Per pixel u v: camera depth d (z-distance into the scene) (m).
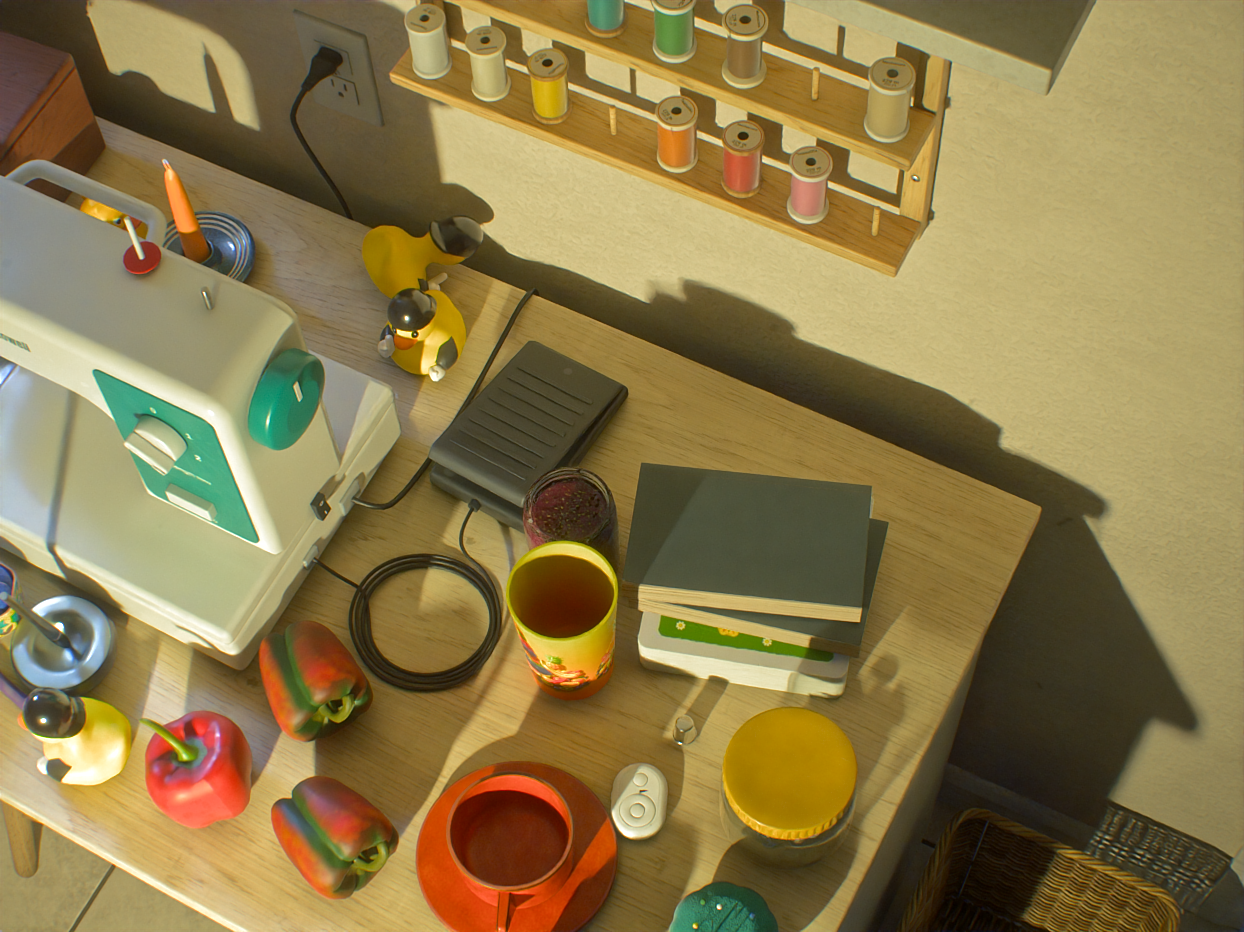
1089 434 1.553
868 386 1.655
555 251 1.723
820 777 1.406
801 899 1.448
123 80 1.846
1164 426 1.495
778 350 1.678
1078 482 1.616
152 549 1.526
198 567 1.516
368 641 1.566
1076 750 2.019
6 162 1.688
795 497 1.528
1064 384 1.516
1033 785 2.140
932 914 2.155
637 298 1.721
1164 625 1.732
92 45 1.820
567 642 1.426
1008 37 0.877
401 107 1.654
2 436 1.583
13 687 1.543
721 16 1.362
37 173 1.468
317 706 1.476
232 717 1.537
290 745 1.524
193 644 1.545
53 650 1.557
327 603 1.584
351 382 1.596
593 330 1.707
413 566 1.595
